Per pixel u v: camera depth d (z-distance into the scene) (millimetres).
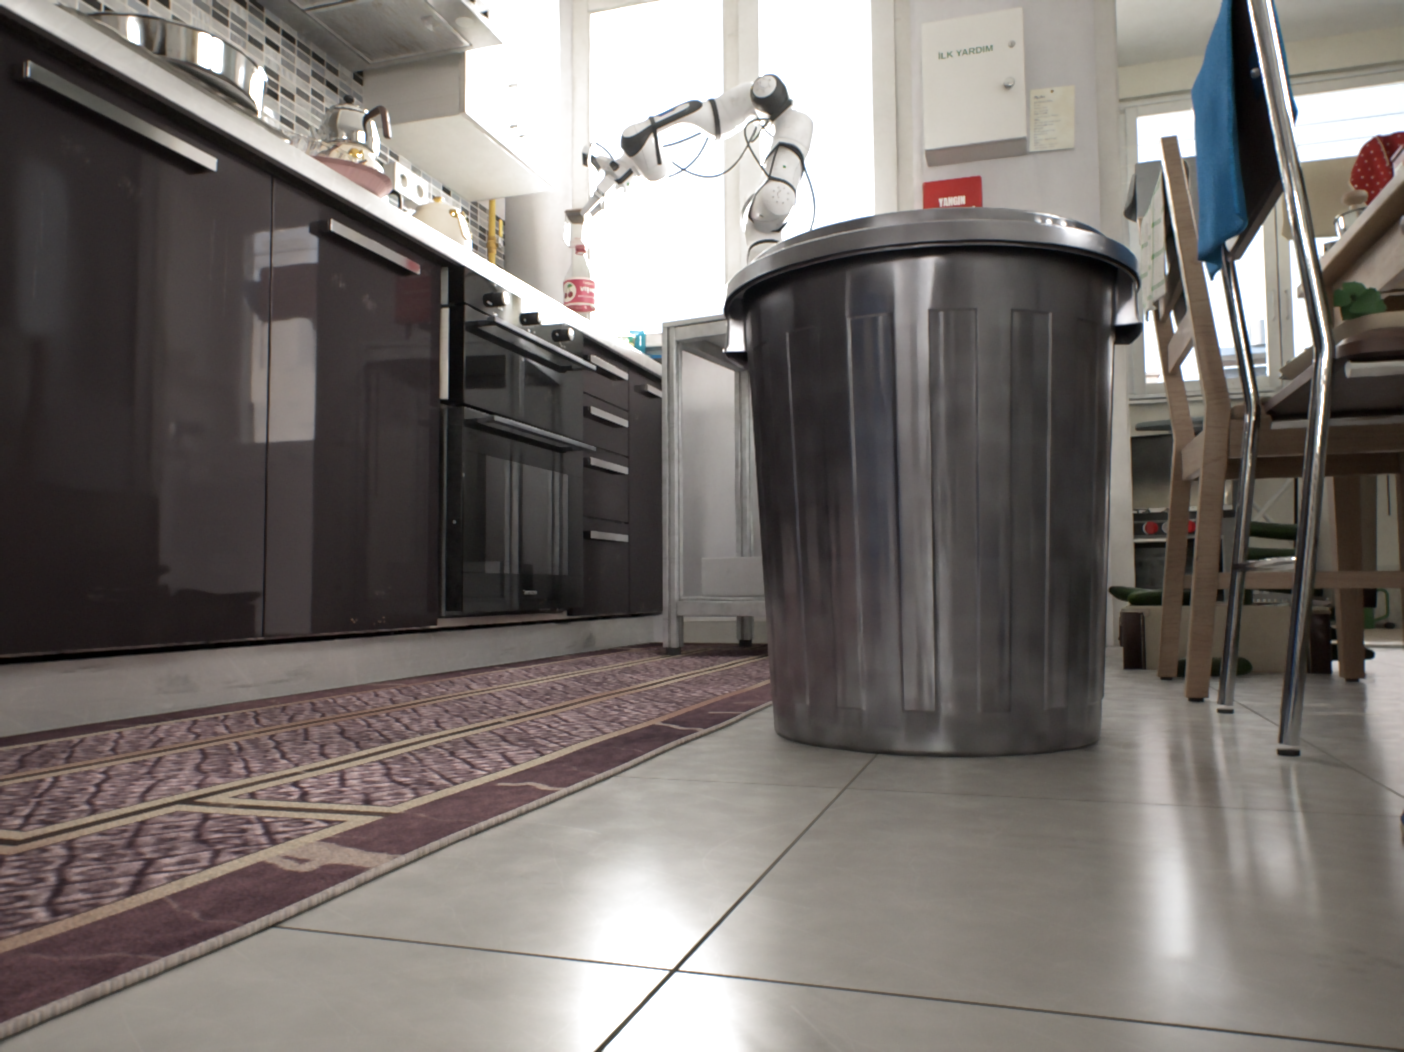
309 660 1803
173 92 1438
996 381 1064
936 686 1065
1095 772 972
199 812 797
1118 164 3104
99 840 709
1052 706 1082
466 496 2142
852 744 1102
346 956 497
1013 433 1069
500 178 3259
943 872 635
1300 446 1533
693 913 558
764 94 2805
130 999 446
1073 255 1098
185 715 1426
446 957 494
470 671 2164
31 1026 419
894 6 3324
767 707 1521
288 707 1516
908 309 1071
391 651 2033
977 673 1062
